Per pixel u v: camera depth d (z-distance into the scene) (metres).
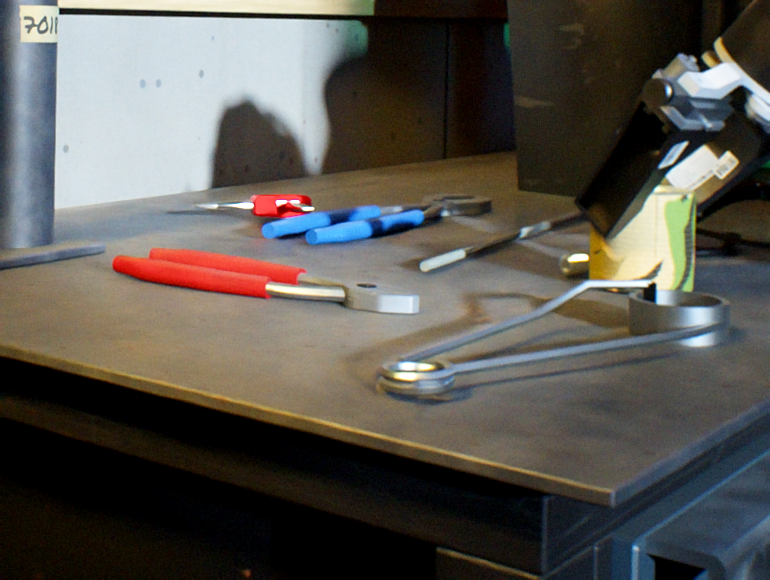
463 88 1.472
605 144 1.097
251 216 0.971
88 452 0.635
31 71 0.785
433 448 0.454
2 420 0.671
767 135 0.717
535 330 0.629
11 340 0.589
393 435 0.465
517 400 0.511
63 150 1.024
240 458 0.529
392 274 0.760
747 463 0.580
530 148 1.143
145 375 0.536
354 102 1.315
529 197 1.109
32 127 0.786
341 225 0.859
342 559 0.547
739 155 0.735
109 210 0.986
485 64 1.507
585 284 0.631
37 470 0.656
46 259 0.773
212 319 0.638
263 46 1.205
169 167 1.115
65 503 0.644
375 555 0.537
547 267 0.792
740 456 0.589
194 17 1.133
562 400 0.513
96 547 0.632
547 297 0.705
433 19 1.421
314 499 0.507
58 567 0.647
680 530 0.504
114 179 1.067
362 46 1.323
